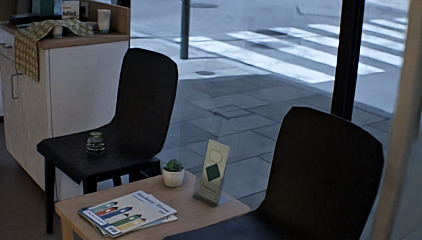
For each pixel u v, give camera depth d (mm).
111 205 1819
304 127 1625
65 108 2406
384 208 585
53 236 2377
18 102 2716
